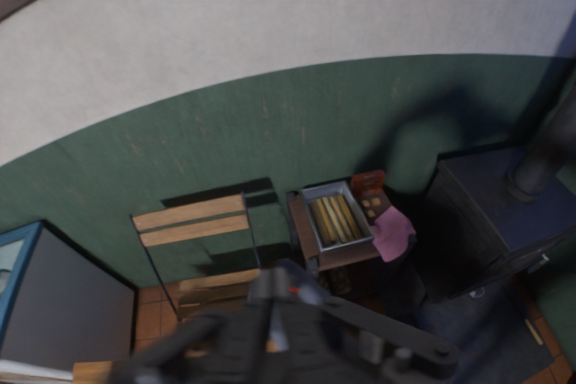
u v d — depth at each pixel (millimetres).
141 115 658
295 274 159
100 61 512
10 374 705
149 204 956
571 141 452
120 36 479
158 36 503
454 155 1014
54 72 495
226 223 799
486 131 910
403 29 559
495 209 661
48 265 857
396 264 943
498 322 1054
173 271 1427
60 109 576
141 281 1470
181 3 455
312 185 1035
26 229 841
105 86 566
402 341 72
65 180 770
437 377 61
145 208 969
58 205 852
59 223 932
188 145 777
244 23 517
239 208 778
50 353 745
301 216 962
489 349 990
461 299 1178
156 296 1496
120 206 932
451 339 1071
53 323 805
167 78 593
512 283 1155
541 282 1011
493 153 808
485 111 818
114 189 856
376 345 79
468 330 1074
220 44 550
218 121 728
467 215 753
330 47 593
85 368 570
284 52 591
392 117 807
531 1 461
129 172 811
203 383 59
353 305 98
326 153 904
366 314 91
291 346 74
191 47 542
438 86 715
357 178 899
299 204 999
